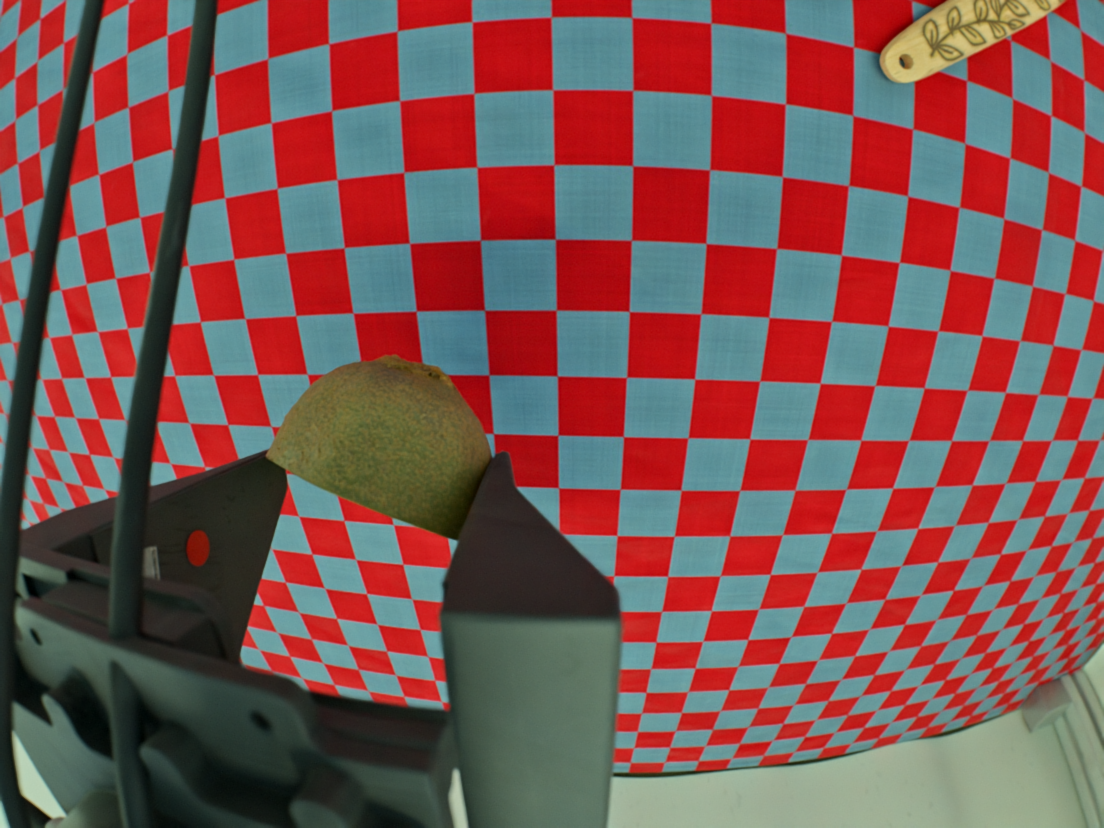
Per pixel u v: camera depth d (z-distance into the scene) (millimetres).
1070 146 142
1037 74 131
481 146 178
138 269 207
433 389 125
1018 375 198
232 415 241
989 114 146
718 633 287
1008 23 113
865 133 161
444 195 188
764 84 159
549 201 187
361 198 190
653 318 204
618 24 154
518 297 205
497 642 59
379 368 126
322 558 282
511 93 169
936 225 173
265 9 152
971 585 263
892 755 352
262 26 156
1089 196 150
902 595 268
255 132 177
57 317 222
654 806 360
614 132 173
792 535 249
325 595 297
